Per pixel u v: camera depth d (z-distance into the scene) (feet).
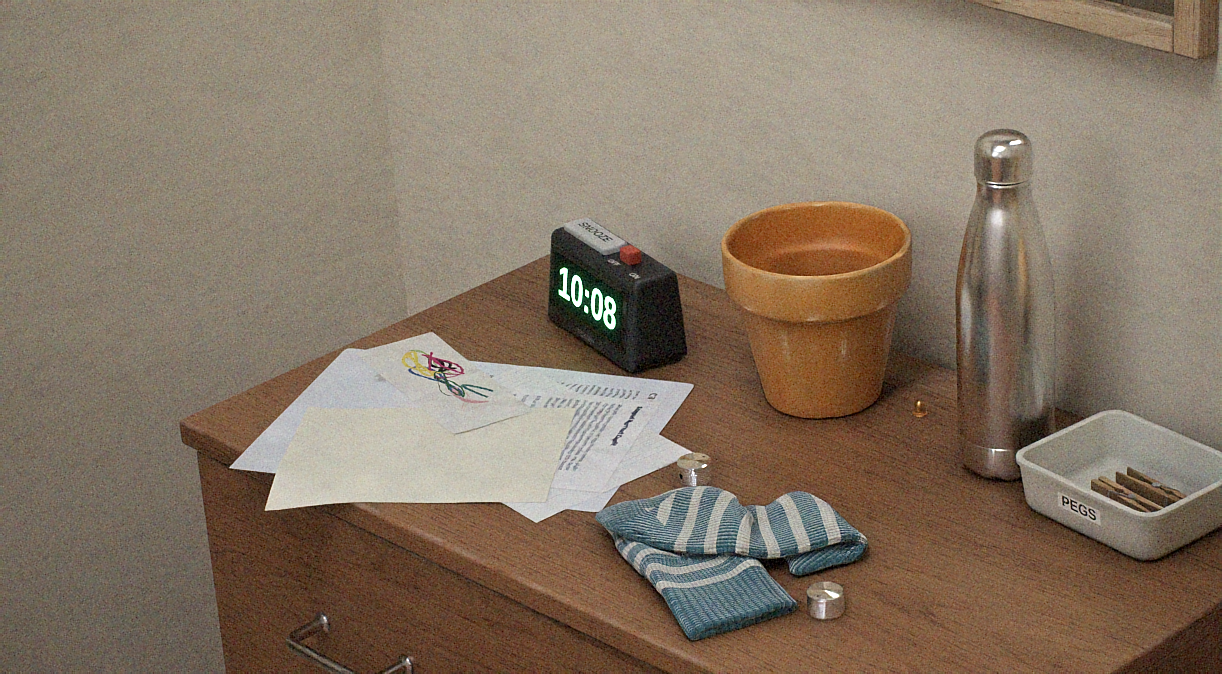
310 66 9.259
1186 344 7.540
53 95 8.637
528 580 7.188
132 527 9.241
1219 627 6.992
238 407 8.083
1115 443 7.473
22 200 8.656
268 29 9.111
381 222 9.622
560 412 7.920
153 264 9.038
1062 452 7.385
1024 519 7.296
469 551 7.325
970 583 7.048
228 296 9.268
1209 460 7.255
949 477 7.502
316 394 8.119
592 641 7.109
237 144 9.141
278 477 7.719
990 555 7.155
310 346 9.549
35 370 8.840
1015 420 7.375
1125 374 7.715
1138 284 7.585
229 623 8.241
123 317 9.012
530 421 7.885
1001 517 7.311
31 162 8.644
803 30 8.116
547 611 7.160
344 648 7.876
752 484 7.533
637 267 8.082
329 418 7.985
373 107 9.476
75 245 8.824
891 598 7.011
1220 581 6.987
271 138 9.226
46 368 8.865
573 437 7.795
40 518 8.990
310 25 9.218
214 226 9.161
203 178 9.085
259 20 9.078
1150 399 7.683
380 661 7.776
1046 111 7.609
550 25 8.836
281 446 7.866
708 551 7.129
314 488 7.660
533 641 7.275
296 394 8.130
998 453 7.415
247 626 8.180
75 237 8.817
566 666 7.214
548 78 8.921
